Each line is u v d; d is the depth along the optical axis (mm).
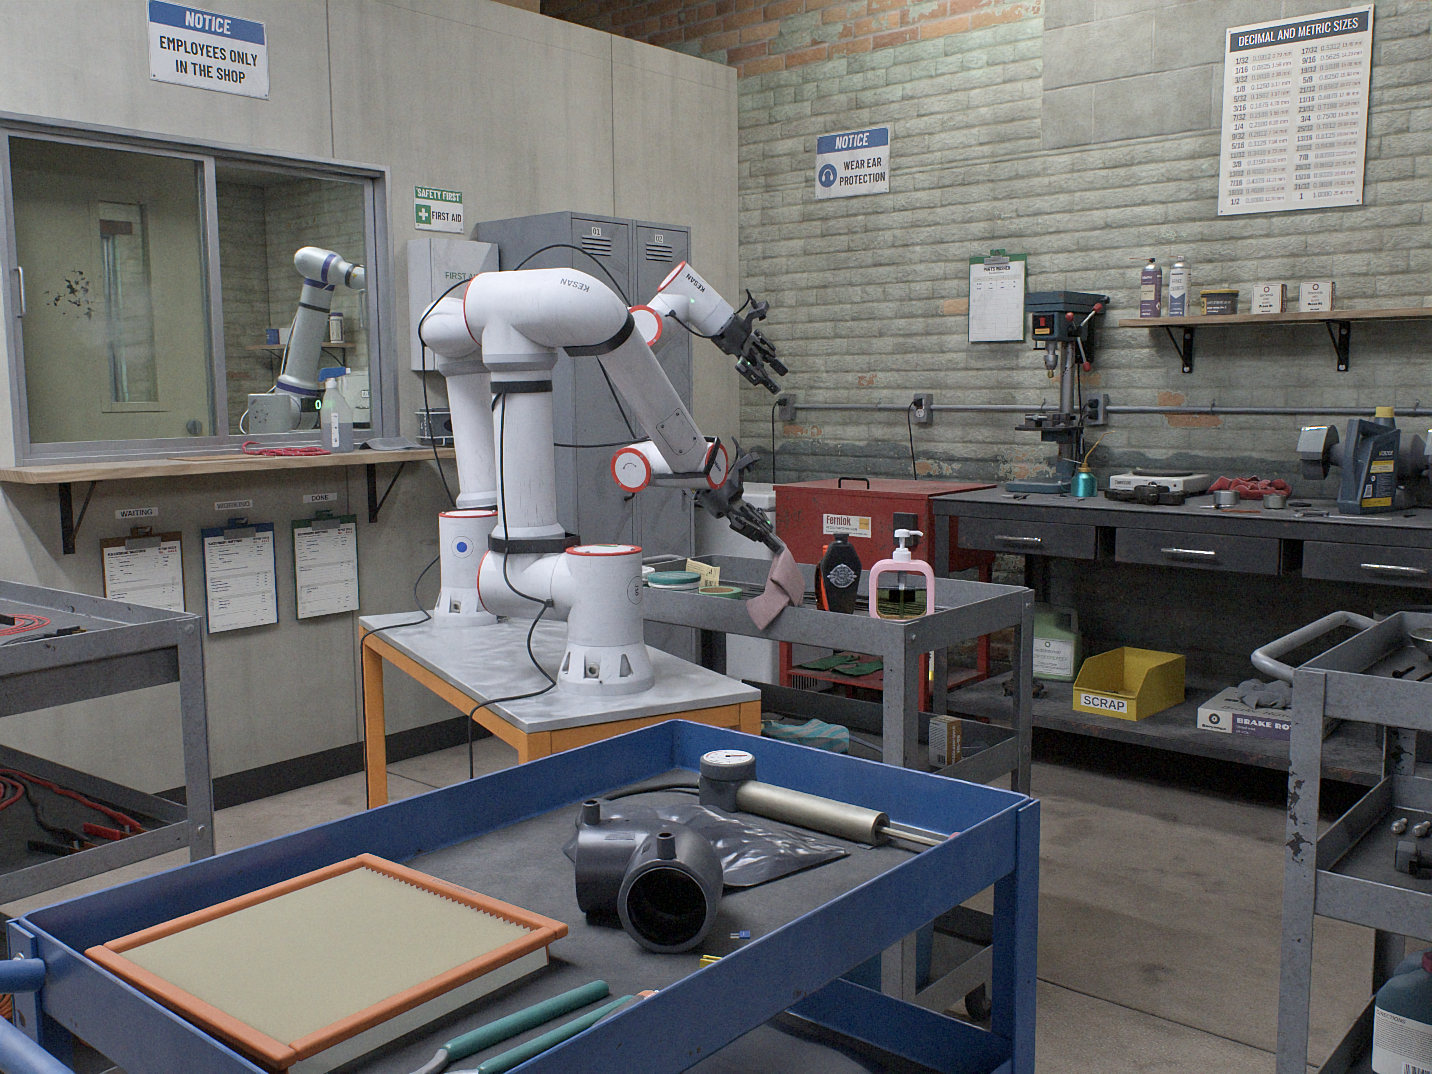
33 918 979
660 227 4462
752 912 1107
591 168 4812
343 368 3909
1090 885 3223
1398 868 1921
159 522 3657
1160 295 4198
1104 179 4420
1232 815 3729
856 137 5045
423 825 1252
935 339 4907
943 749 2447
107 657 2017
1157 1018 2551
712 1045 883
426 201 4259
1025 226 4623
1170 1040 2466
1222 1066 2371
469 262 4240
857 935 1012
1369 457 3504
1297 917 1798
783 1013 1445
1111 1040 2468
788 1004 948
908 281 4960
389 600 4266
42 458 3419
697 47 5525
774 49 5266
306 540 3990
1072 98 4466
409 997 893
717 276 5394
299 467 3712
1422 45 3763
